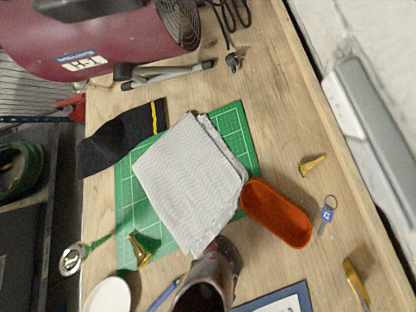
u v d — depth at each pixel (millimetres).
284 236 389
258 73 537
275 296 365
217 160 446
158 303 358
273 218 409
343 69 228
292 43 491
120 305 359
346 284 373
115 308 357
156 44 362
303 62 457
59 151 1228
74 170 1187
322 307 361
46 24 313
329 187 433
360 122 207
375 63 205
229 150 459
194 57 558
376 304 362
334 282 374
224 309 303
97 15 309
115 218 413
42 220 1001
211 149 455
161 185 426
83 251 335
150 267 385
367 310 296
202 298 328
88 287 374
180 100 511
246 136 473
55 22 314
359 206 391
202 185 427
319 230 403
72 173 1181
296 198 426
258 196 422
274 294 366
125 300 361
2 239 864
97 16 310
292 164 451
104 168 446
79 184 1158
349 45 251
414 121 175
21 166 1097
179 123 479
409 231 171
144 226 407
